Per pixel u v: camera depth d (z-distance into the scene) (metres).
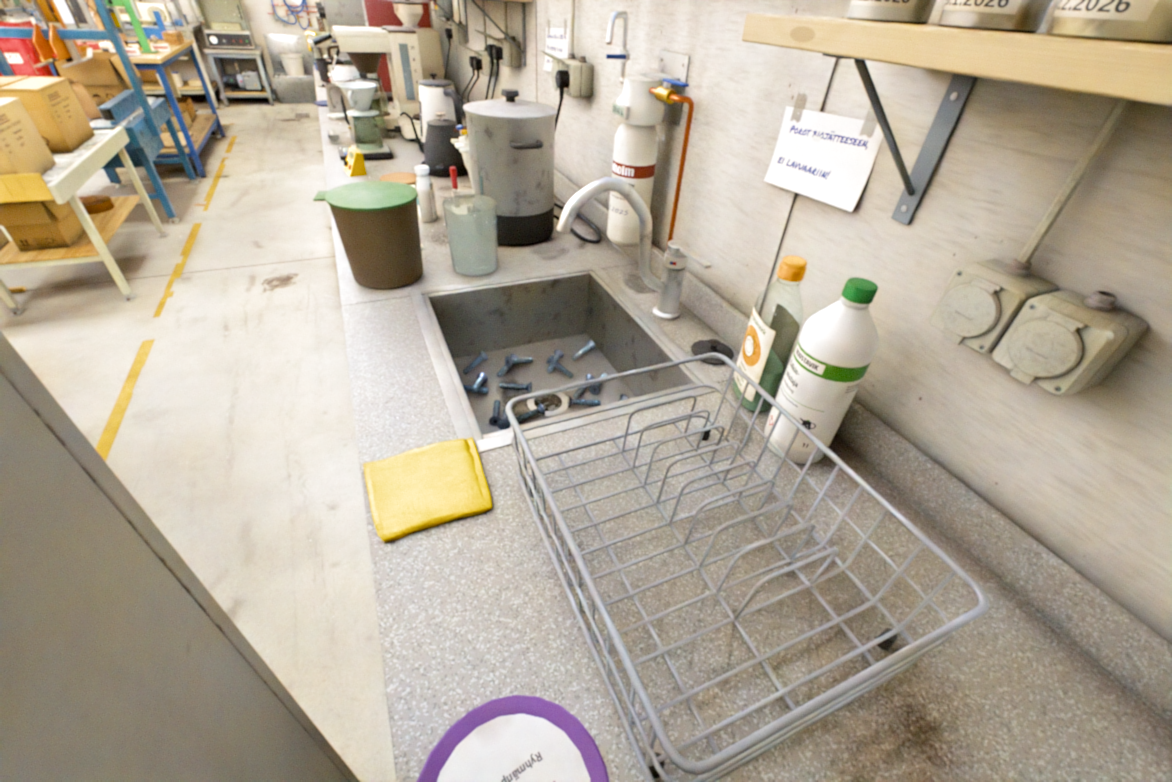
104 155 2.709
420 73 1.981
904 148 0.574
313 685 1.261
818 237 0.708
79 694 0.205
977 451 0.571
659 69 0.955
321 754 0.492
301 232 3.469
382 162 1.694
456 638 0.474
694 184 0.939
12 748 0.171
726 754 0.306
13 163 2.120
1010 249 0.500
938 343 0.586
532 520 0.583
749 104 0.773
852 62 0.608
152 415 1.985
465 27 2.131
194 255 3.106
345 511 1.677
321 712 1.216
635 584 0.527
